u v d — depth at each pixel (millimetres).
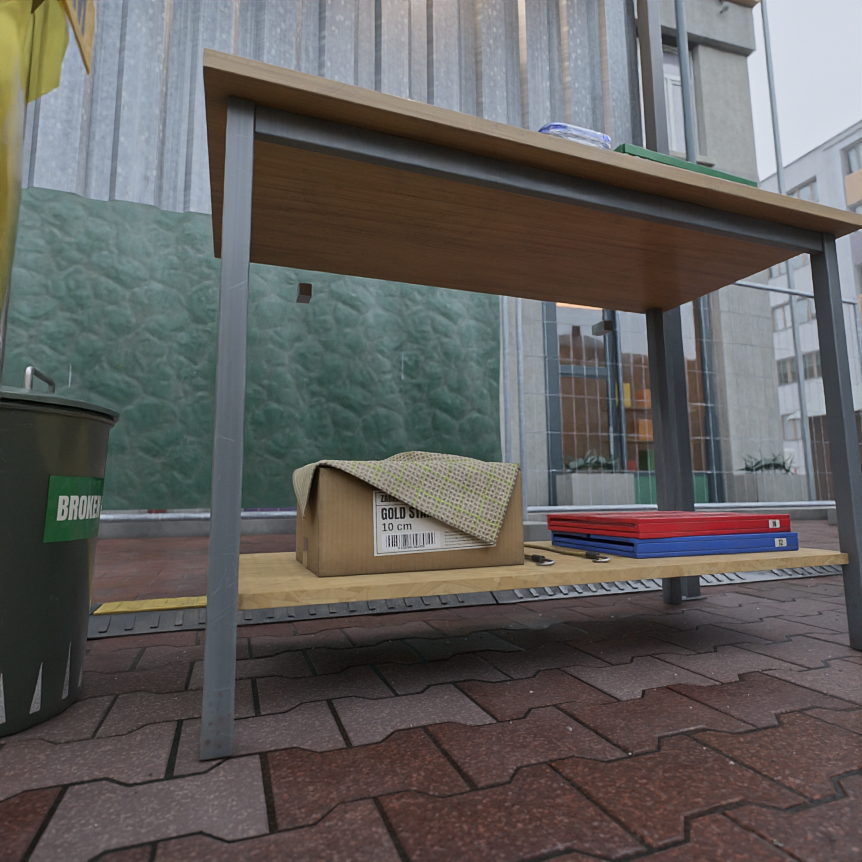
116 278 2722
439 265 1261
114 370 2667
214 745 620
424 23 1532
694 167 1204
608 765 599
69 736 683
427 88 1508
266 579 780
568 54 1684
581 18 1722
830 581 1815
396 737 673
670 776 574
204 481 2765
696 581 1547
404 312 3261
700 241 1152
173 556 2757
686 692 814
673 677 878
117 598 1617
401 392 3206
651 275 1329
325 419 3025
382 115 761
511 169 868
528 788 554
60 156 1156
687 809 514
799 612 1355
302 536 948
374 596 724
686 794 540
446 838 474
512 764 602
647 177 917
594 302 1514
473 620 1295
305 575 816
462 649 1053
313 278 3083
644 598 1552
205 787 562
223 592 643
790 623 1238
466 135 805
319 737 676
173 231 2858
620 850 456
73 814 517
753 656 994
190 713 752
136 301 2724
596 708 757
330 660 991
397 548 838
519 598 1508
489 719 723
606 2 1768
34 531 715
